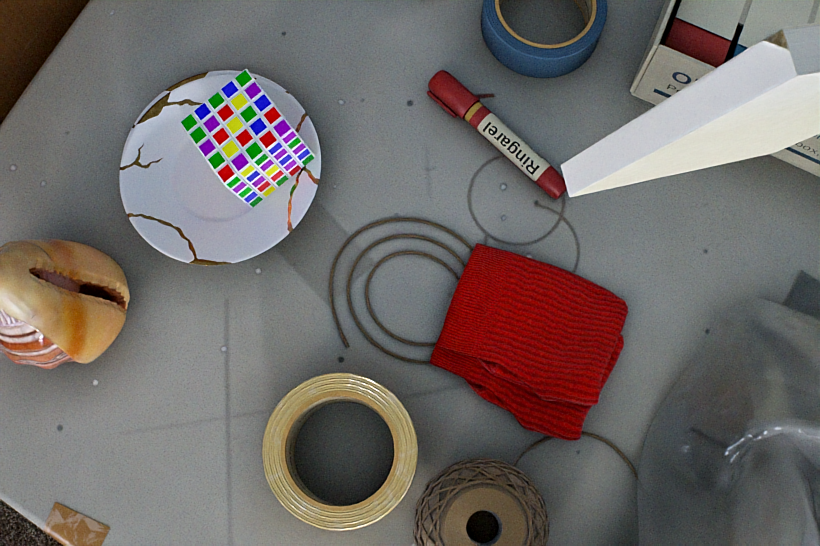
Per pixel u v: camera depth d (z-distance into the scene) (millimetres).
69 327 608
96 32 746
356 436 661
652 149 409
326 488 652
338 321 680
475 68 729
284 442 613
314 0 748
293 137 634
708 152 459
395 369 672
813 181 700
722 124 374
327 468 656
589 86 723
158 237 672
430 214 700
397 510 647
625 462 652
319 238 698
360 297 686
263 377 673
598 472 650
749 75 330
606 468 651
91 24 748
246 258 663
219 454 660
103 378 675
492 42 714
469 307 664
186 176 696
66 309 606
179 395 671
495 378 657
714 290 681
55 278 607
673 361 669
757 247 688
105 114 728
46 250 614
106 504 652
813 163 685
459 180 706
